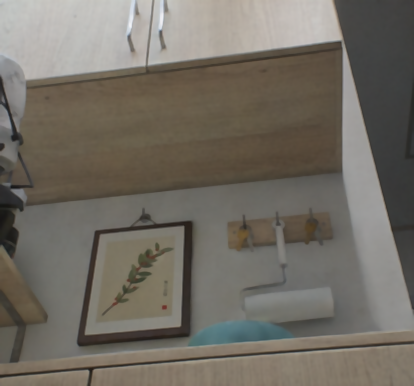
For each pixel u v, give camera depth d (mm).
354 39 2206
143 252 1337
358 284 1228
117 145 1364
